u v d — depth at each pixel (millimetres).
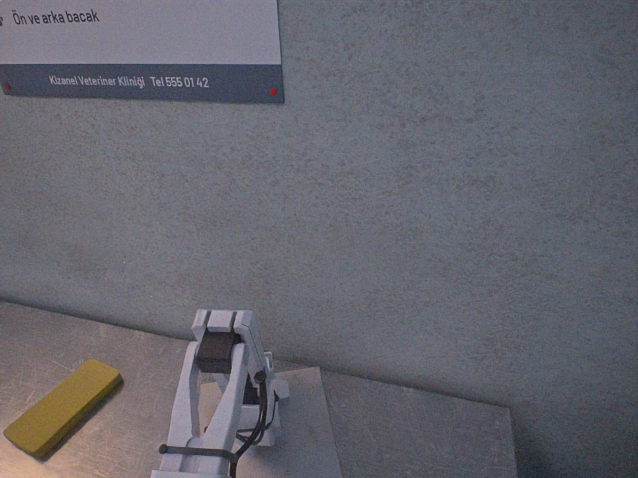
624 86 353
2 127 589
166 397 603
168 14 433
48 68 512
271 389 464
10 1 478
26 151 600
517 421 601
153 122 511
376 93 417
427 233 483
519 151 406
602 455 589
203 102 477
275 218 534
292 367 646
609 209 410
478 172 429
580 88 364
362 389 606
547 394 558
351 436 541
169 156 531
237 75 447
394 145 439
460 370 581
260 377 398
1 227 714
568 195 415
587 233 429
